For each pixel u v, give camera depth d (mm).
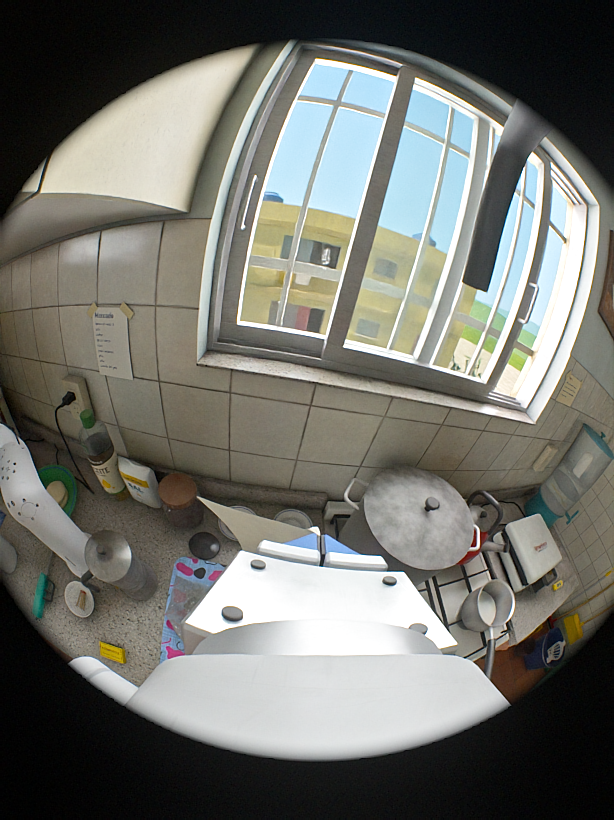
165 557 398
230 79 89
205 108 116
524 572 396
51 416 435
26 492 143
